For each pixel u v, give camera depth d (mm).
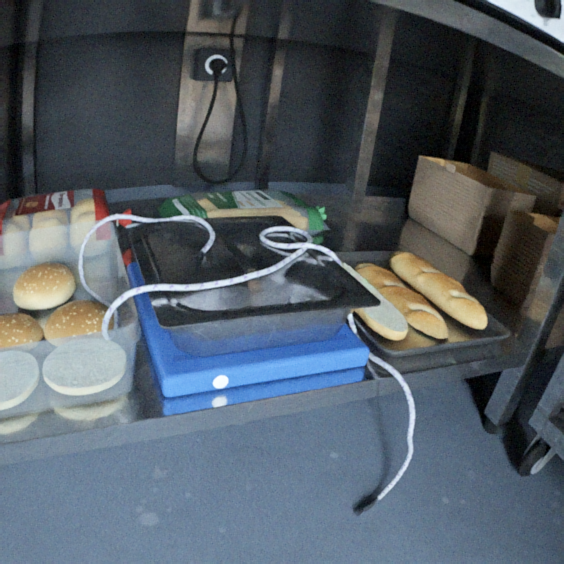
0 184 1030
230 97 977
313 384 586
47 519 594
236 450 756
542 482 770
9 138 1118
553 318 700
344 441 803
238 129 1571
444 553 638
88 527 599
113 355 544
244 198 944
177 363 536
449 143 1857
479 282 933
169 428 521
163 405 522
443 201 1087
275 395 560
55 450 473
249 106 1525
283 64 1396
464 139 1877
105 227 766
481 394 961
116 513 626
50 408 492
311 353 584
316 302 549
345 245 977
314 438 800
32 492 625
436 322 713
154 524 623
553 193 1050
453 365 663
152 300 511
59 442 469
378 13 358
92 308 604
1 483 624
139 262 585
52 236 741
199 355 542
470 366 681
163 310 496
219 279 576
